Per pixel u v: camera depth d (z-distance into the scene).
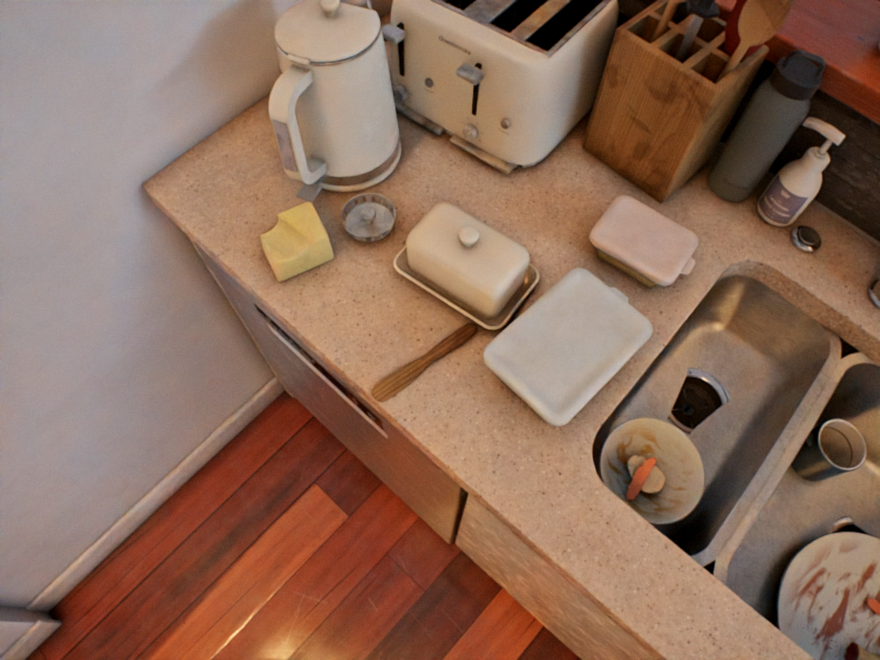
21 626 1.282
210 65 0.839
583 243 0.821
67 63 0.676
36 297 0.853
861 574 0.826
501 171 0.879
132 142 0.820
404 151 0.899
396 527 1.514
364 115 0.753
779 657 0.585
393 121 0.818
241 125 0.928
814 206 0.850
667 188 0.821
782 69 0.677
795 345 0.866
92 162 0.790
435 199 0.856
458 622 1.411
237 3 0.806
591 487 0.670
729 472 0.821
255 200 0.859
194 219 0.845
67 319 0.927
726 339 0.948
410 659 1.374
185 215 0.849
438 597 1.437
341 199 0.858
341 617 1.417
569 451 0.690
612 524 0.652
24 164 0.713
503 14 0.773
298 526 1.516
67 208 0.803
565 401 0.646
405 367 0.733
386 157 0.840
